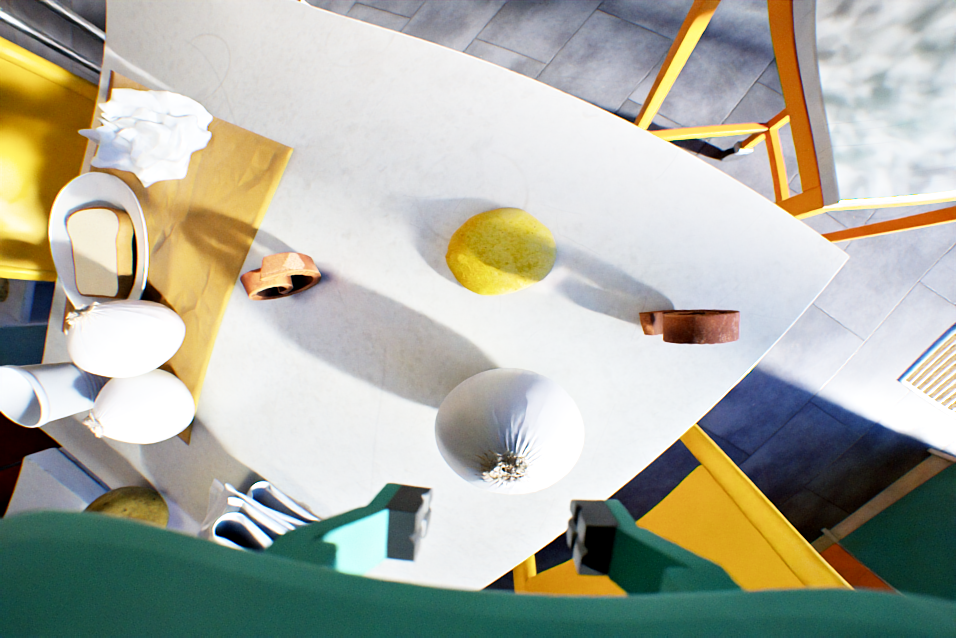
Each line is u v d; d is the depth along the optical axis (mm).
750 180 769
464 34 827
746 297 166
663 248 170
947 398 744
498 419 131
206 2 192
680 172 161
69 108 321
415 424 216
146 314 198
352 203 198
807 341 808
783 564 196
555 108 167
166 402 212
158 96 183
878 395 787
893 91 173
